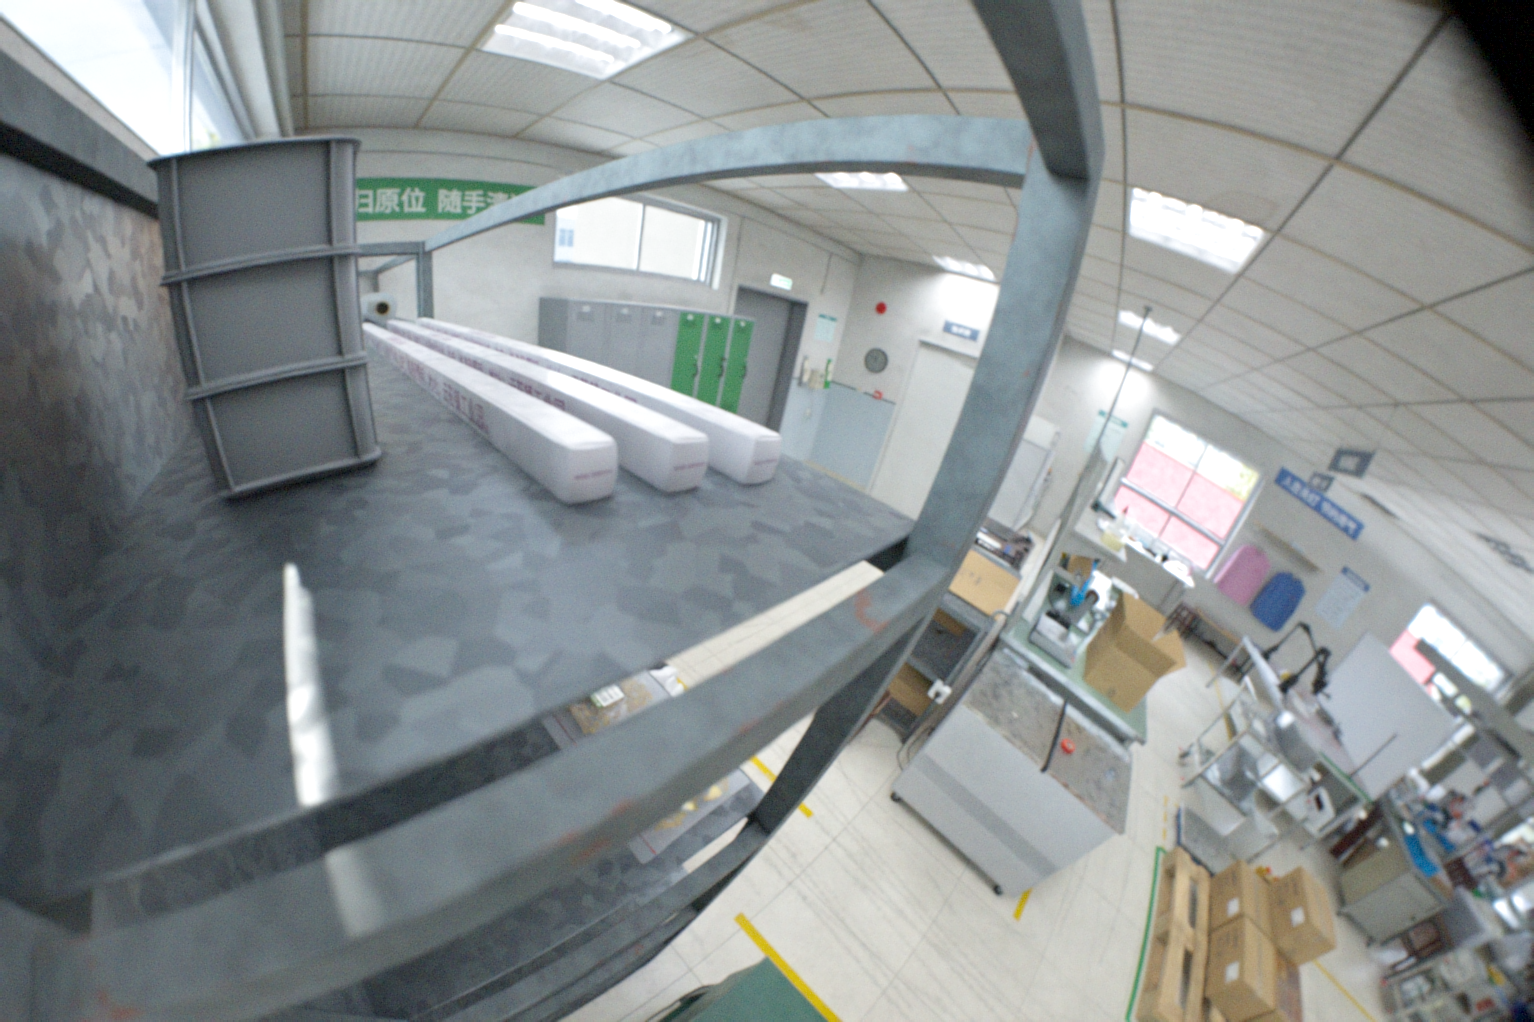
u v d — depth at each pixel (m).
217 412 0.175
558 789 0.110
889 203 2.116
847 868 1.606
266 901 0.070
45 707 0.080
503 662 0.139
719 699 0.141
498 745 0.521
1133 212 0.839
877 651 0.203
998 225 1.740
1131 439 3.680
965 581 1.963
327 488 0.227
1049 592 2.122
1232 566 2.775
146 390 0.221
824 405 5.235
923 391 4.182
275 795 0.089
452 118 1.505
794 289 3.854
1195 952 0.815
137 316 0.196
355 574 0.166
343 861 0.084
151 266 0.207
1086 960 1.078
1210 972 0.691
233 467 0.196
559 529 0.210
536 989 0.310
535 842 0.097
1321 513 1.665
